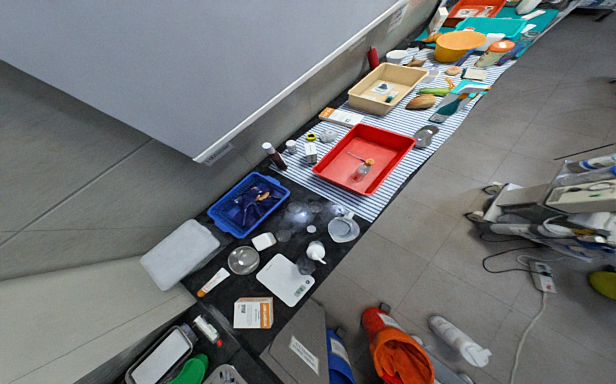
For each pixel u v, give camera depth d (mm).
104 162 382
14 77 234
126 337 428
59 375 319
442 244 1285
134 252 668
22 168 298
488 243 1242
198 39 315
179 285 674
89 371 344
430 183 1496
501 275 1154
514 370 962
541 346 989
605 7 1920
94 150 354
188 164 559
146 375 525
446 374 883
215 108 438
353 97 868
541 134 1531
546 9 1052
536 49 1973
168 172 525
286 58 492
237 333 584
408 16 971
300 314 935
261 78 477
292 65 527
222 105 446
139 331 455
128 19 242
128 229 566
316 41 530
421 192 1475
